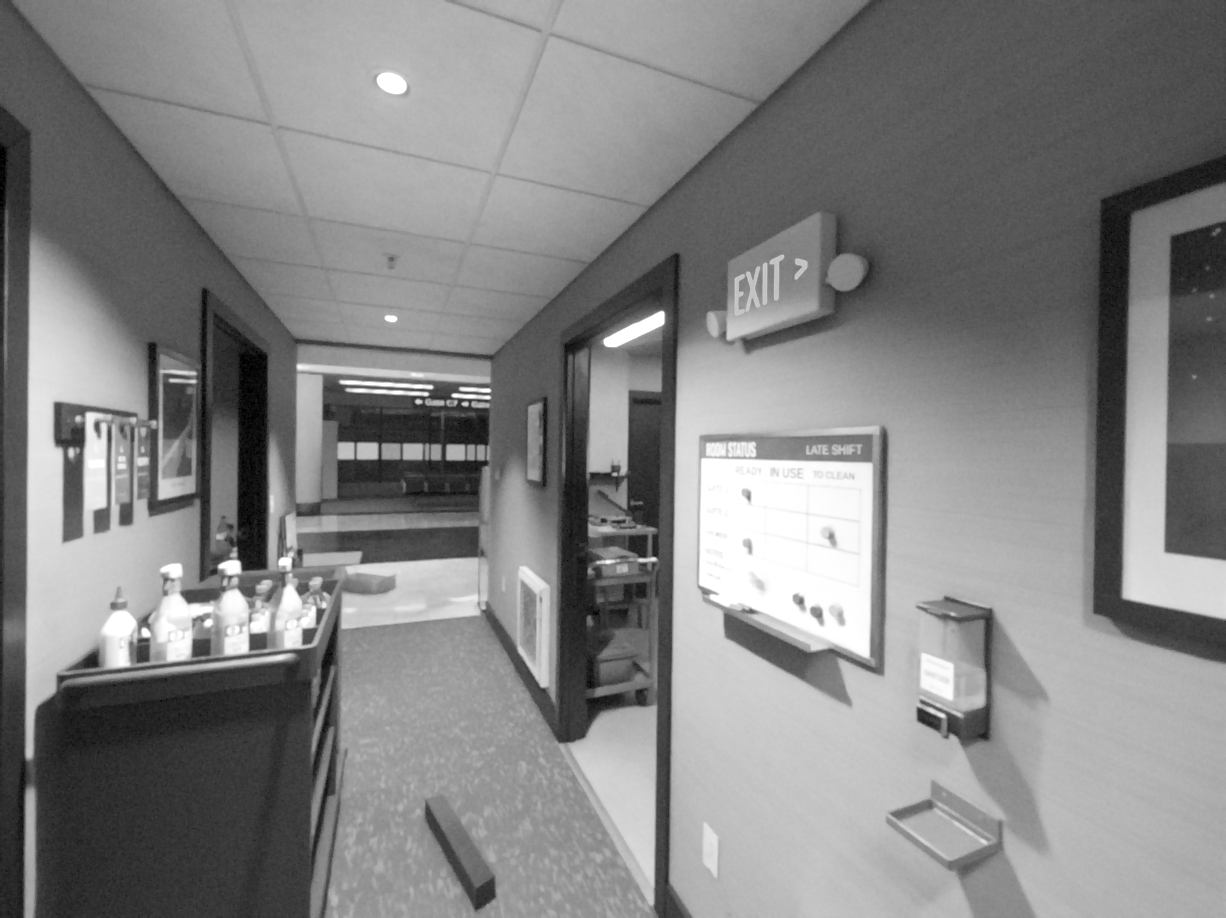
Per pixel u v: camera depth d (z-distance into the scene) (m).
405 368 6.728
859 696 1.034
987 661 0.808
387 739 2.800
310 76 1.249
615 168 1.632
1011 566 0.784
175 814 1.247
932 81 0.908
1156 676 0.635
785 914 1.218
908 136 0.949
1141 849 0.645
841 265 1.017
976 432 0.833
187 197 1.870
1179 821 0.615
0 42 1.030
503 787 2.413
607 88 1.276
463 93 1.301
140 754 1.220
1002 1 0.804
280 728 1.327
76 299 1.288
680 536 1.676
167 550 1.835
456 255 2.374
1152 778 0.637
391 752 2.680
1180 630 0.600
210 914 1.275
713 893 1.486
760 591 1.295
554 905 1.787
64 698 1.160
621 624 4.749
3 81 1.039
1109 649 0.676
